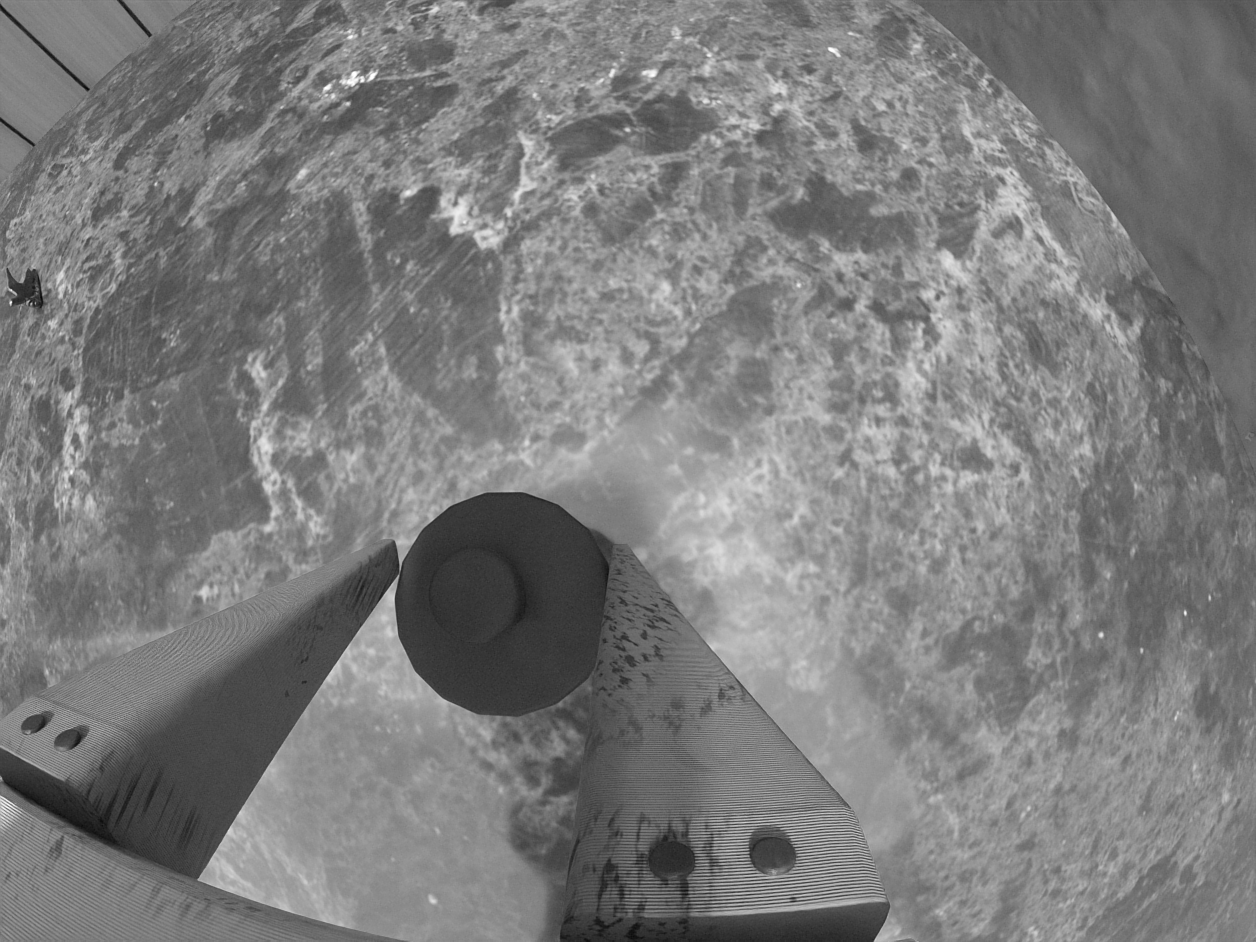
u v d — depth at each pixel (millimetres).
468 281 271
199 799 62
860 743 238
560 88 288
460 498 257
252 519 257
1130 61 319
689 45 292
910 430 257
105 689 61
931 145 281
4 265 291
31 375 274
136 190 291
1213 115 272
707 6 298
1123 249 272
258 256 278
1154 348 262
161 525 258
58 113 365
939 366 262
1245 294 337
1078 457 254
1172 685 234
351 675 246
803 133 281
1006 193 276
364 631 249
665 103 285
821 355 263
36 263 289
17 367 276
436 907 229
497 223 276
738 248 271
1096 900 216
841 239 272
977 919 220
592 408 261
